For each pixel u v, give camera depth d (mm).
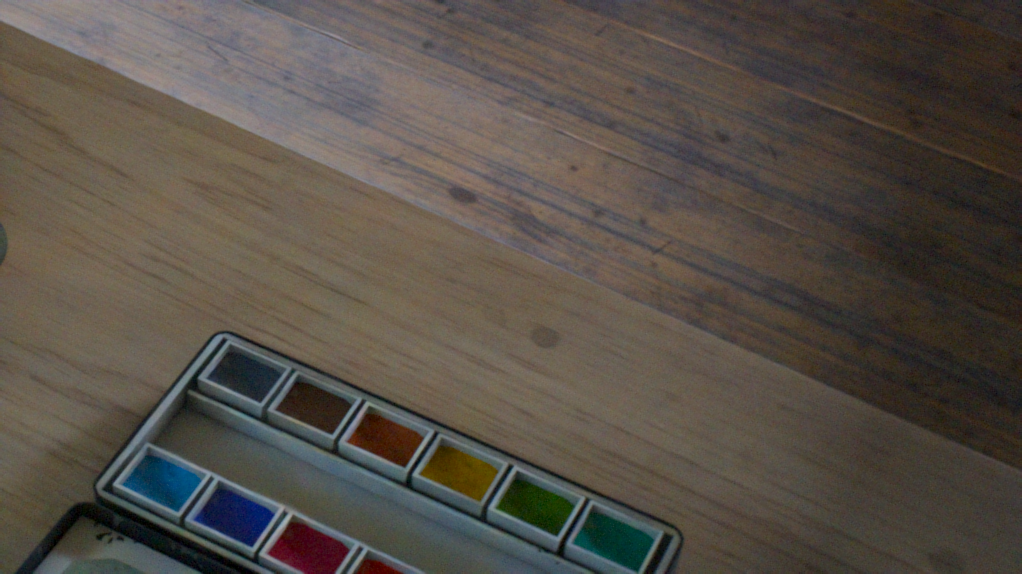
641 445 532
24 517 509
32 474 519
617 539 495
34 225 587
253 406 522
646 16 1898
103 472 505
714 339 561
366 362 551
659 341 560
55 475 519
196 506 496
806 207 1710
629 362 554
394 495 509
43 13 1878
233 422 525
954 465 530
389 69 1831
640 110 1798
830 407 543
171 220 590
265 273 575
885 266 1663
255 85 1809
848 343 1595
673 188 1723
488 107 1796
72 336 555
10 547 502
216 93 1800
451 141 1761
